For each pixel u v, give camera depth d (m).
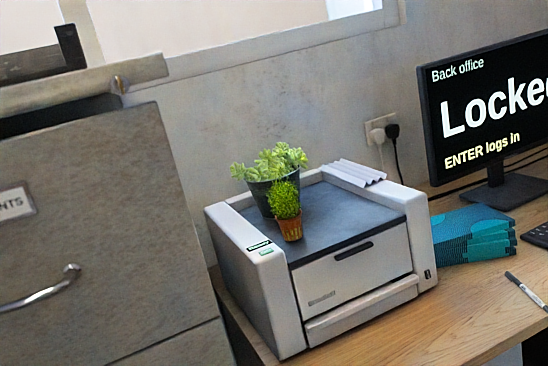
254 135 1.285
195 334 0.647
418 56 1.447
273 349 0.877
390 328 0.889
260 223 1.009
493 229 1.020
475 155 1.231
